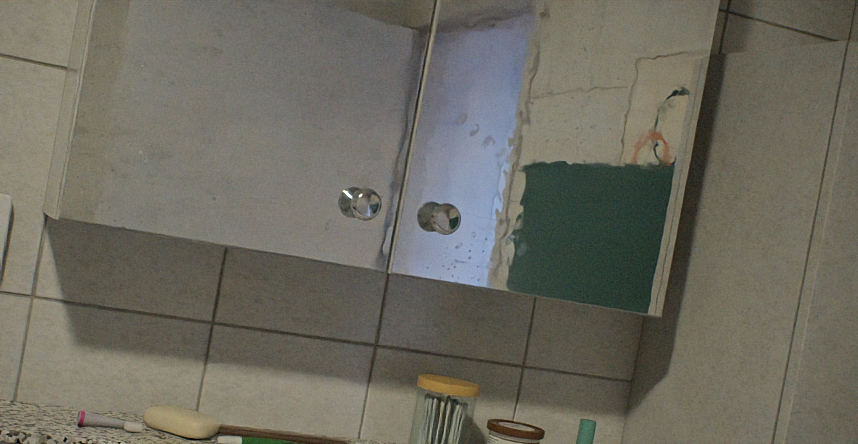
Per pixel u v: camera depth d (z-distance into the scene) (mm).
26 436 1217
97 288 1392
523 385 1593
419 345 1536
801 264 1367
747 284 1450
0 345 1361
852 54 1346
